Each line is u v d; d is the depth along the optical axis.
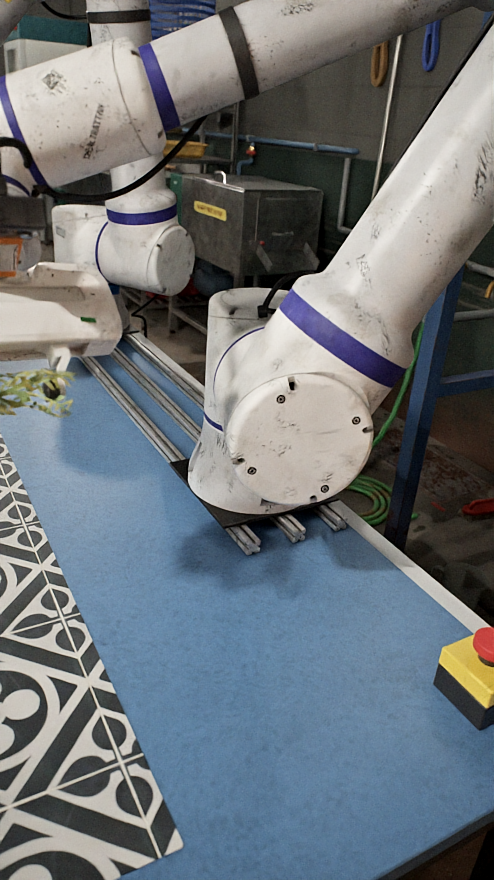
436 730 0.648
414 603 0.820
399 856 0.533
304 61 0.697
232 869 0.515
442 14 0.706
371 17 0.679
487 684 0.635
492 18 0.682
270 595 0.815
